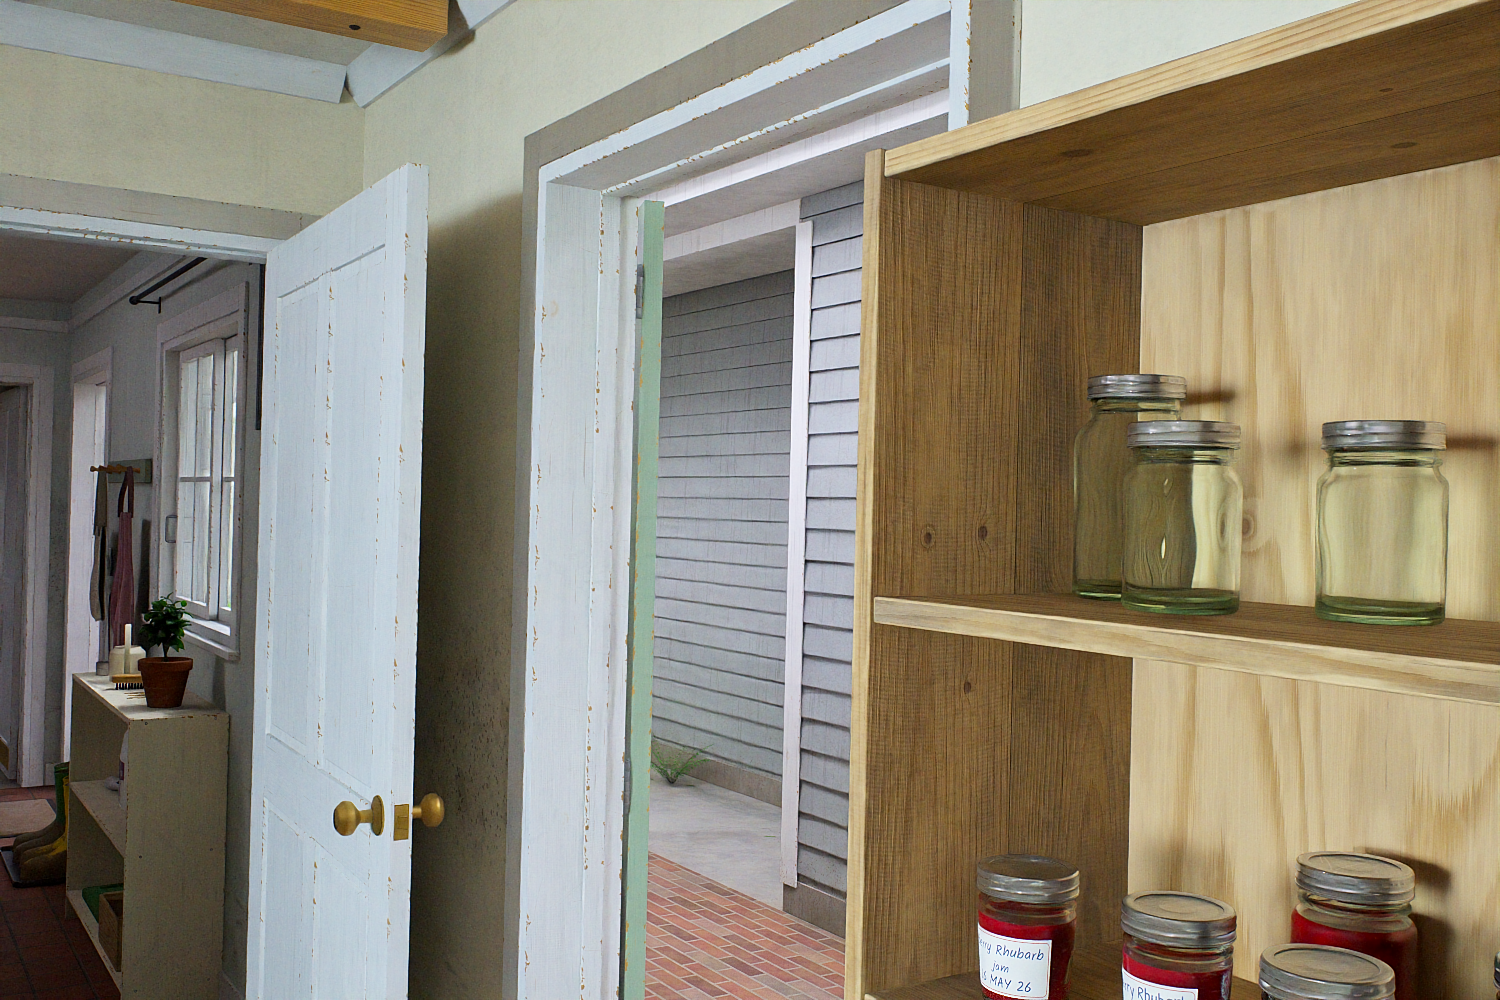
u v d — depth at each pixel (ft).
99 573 18.686
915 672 3.546
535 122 7.770
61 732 23.253
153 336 17.201
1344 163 3.234
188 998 13.212
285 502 9.320
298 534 8.990
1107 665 3.927
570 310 7.630
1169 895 3.214
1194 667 3.804
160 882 13.067
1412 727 3.275
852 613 16.044
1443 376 3.232
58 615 23.332
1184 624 2.814
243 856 12.853
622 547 7.818
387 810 7.149
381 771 7.254
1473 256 3.180
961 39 4.743
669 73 6.430
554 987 7.614
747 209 17.809
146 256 17.729
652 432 7.878
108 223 9.366
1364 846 3.370
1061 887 3.321
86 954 14.847
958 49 4.755
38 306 23.128
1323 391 3.493
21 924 15.813
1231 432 3.088
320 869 8.375
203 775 13.267
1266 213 3.646
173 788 13.122
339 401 8.210
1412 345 3.298
